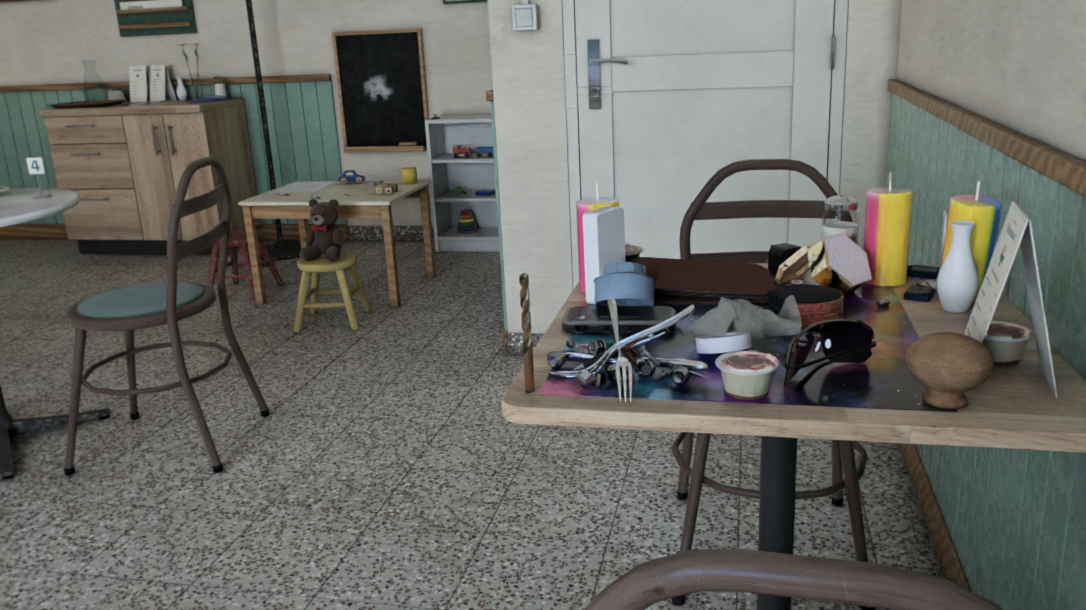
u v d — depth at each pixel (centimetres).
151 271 483.5
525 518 223.3
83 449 273.1
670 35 291.4
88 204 513.5
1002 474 152.4
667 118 299.1
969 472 174.6
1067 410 98.5
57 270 495.2
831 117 287.4
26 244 565.2
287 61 510.7
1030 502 137.3
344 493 239.6
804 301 127.1
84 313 249.0
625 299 139.8
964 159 183.3
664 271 150.7
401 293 421.2
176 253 238.5
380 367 328.9
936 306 134.9
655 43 293.1
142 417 294.5
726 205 206.2
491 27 301.8
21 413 302.3
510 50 302.7
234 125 511.5
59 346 368.7
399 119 505.0
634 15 292.0
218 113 495.9
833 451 214.7
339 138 517.4
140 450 270.8
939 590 50.9
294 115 517.8
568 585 195.8
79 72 540.6
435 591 195.9
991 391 104.3
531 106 306.6
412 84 497.7
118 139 497.5
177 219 236.0
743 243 305.7
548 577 199.0
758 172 297.9
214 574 205.9
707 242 308.2
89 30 531.3
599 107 301.5
